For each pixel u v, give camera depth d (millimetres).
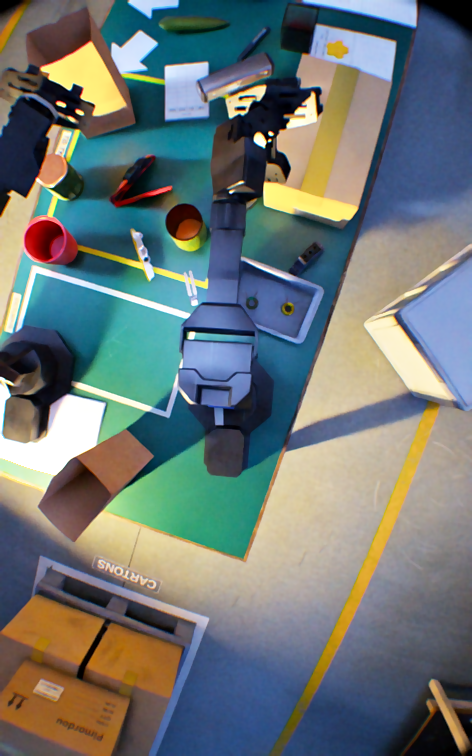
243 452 923
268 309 897
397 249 1565
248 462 936
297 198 773
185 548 1763
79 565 1818
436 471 1637
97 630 1595
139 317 925
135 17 854
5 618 1890
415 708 1753
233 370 480
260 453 932
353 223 864
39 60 668
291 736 1822
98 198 906
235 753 1861
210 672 1818
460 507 1642
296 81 527
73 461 716
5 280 1716
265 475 936
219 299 488
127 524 1776
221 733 1853
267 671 1793
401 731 1773
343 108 711
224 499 950
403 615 1710
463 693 1725
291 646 1769
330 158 724
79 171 904
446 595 1684
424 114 1497
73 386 955
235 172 459
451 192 1522
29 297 943
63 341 941
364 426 1645
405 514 1665
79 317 937
